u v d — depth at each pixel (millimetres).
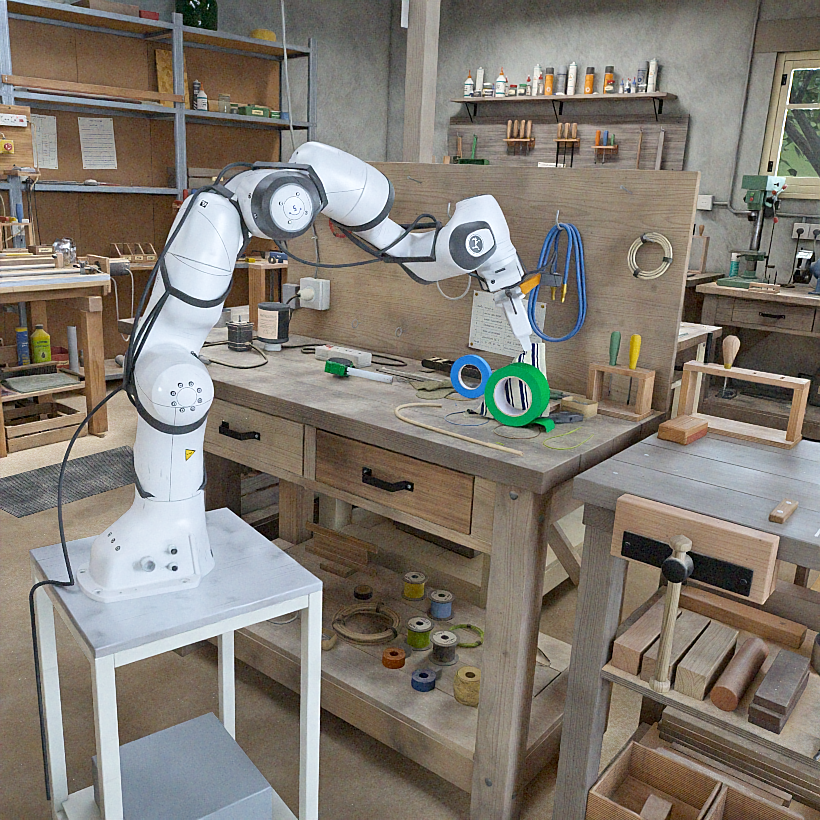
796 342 4816
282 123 5262
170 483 1292
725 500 1296
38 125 4677
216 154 5452
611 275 1821
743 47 4700
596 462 1555
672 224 1716
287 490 2544
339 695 1895
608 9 5142
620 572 1432
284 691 2156
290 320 2495
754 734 1298
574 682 1489
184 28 4694
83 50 4747
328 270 2357
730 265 4901
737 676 1373
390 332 2254
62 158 4807
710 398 4706
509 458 1446
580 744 1506
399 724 1786
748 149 4784
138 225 5207
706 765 1722
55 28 4621
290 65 5702
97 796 1528
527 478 1406
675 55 4942
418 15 2776
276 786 1819
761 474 1428
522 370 1596
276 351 2237
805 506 1287
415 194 2115
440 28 5925
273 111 5453
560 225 1830
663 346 1777
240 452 1954
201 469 1336
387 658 1934
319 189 1275
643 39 5042
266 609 1302
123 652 1165
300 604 1343
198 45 5200
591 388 1788
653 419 1760
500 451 1482
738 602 1701
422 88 2822
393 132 6359
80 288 3924
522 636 1538
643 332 1799
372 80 6196
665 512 1239
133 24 4632
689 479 1384
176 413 1198
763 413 4493
